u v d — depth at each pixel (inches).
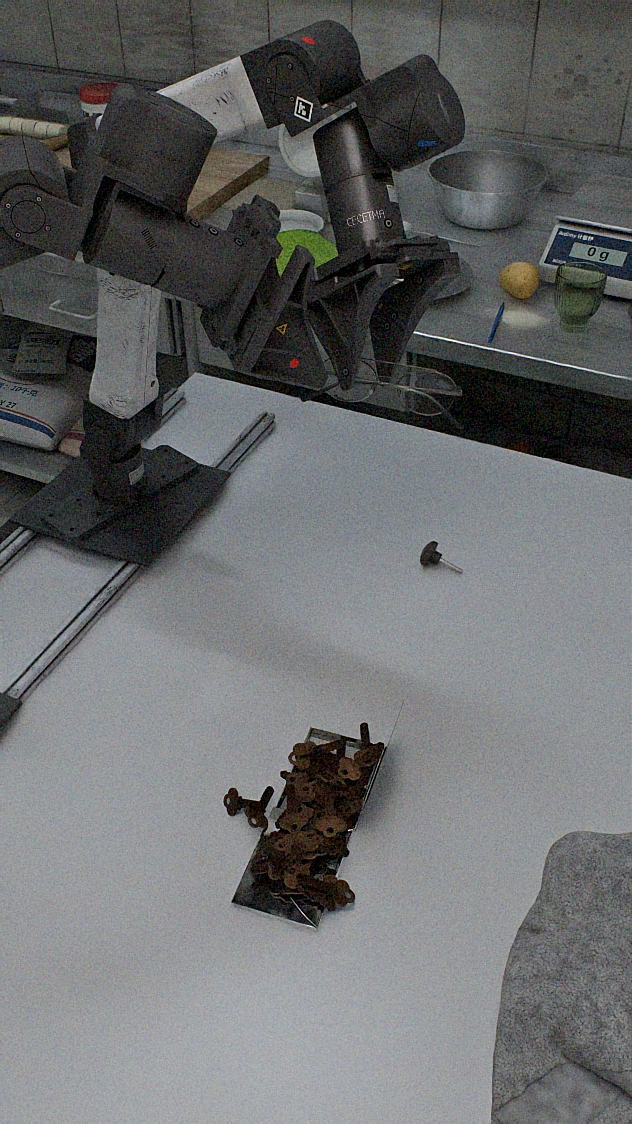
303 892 33.81
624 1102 29.04
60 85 100.94
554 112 83.21
